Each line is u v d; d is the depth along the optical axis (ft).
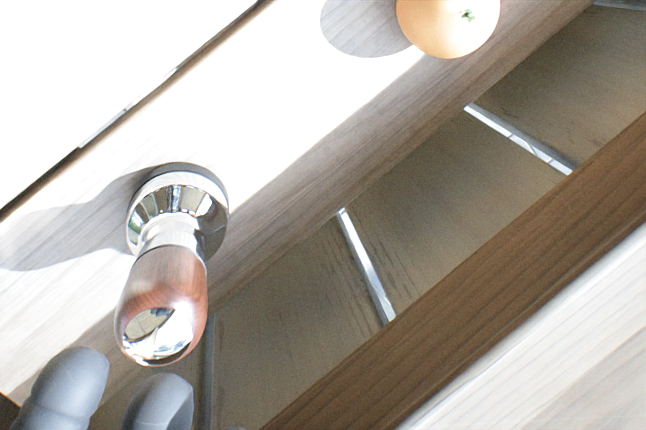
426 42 0.705
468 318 0.567
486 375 0.520
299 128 0.827
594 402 0.549
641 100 0.796
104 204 0.799
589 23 1.057
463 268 0.628
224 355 0.963
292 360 0.837
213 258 0.844
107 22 0.749
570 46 1.036
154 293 0.537
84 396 0.286
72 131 0.769
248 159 0.823
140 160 0.795
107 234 0.808
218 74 0.790
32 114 0.756
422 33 0.699
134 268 0.598
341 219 1.136
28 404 0.281
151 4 0.754
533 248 0.585
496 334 0.531
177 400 0.296
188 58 2.293
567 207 0.600
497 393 0.526
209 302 0.857
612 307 0.530
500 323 0.538
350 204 1.097
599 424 0.556
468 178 0.915
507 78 1.092
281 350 0.873
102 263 0.815
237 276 0.857
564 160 0.833
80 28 0.745
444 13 0.667
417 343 0.584
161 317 0.526
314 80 0.816
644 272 0.528
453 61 0.848
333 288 0.914
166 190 0.726
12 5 0.725
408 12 0.710
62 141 0.770
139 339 0.523
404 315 0.629
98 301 0.826
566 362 0.533
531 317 0.523
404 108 0.850
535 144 0.918
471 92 0.864
